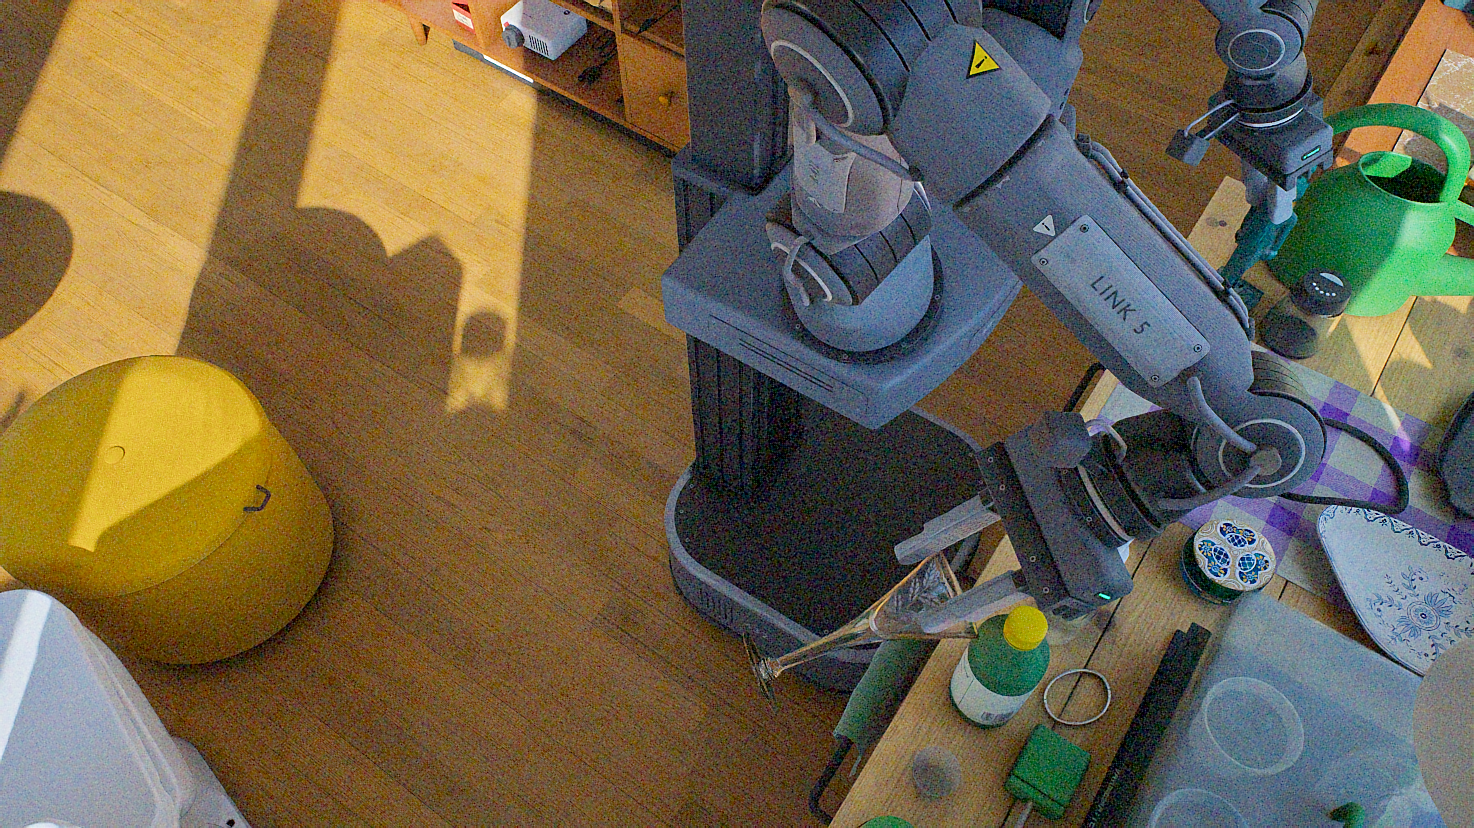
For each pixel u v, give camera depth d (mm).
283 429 2130
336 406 2159
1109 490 615
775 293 1066
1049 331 2254
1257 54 878
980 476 1785
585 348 2234
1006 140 538
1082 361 2213
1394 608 1018
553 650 1885
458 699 1839
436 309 2290
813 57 530
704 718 1820
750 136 1097
